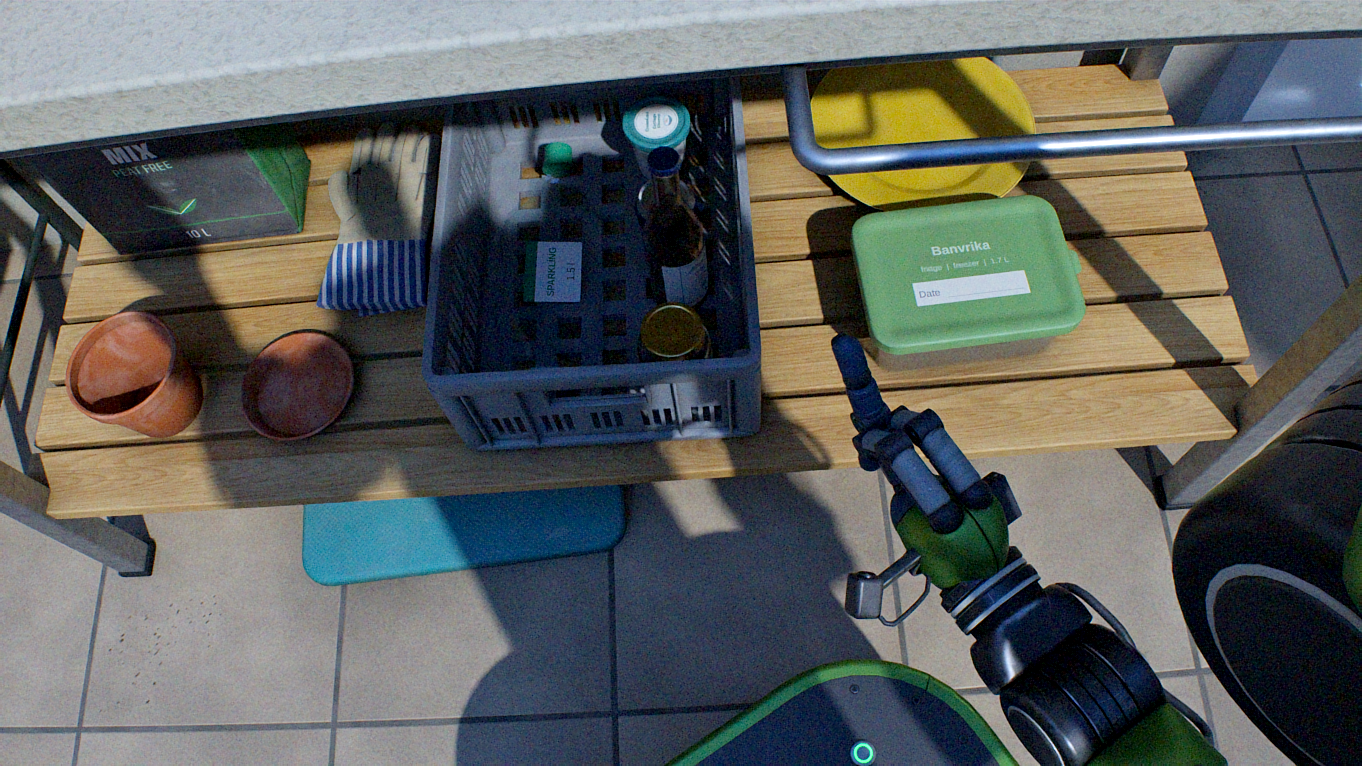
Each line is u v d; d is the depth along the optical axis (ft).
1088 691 1.852
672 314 3.160
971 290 3.230
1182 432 3.240
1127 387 3.324
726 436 3.323
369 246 3.738
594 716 3.745
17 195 4.558
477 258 3.623
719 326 3.514
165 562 4.155
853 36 1.429
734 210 3.705
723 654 3.799
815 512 3.999
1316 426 0.898
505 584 3.989
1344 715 0.844
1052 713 1.843
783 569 3.915
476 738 3.748
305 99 1.498
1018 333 3.148
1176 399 3.290
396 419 3.524
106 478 3.527
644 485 4.111
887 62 1.672
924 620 3.782
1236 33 1.430
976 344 3.186
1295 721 0.923
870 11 1.386
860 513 3.980
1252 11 1.389
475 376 2.929
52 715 3.916
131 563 4.004
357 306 3.679
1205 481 3.594
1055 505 3.919
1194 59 4.059
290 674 3.910
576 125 3.852
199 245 3.922
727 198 3.734
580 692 3.787
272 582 4.077
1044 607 1.955
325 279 3.711
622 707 3.750
